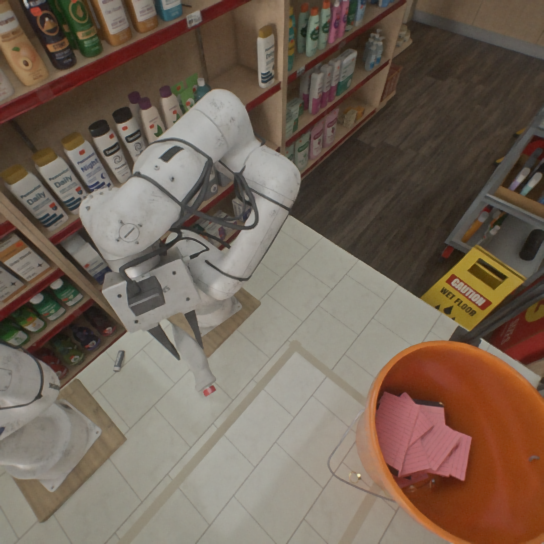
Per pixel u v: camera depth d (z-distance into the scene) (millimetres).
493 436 552
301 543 599
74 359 1514
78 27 828
